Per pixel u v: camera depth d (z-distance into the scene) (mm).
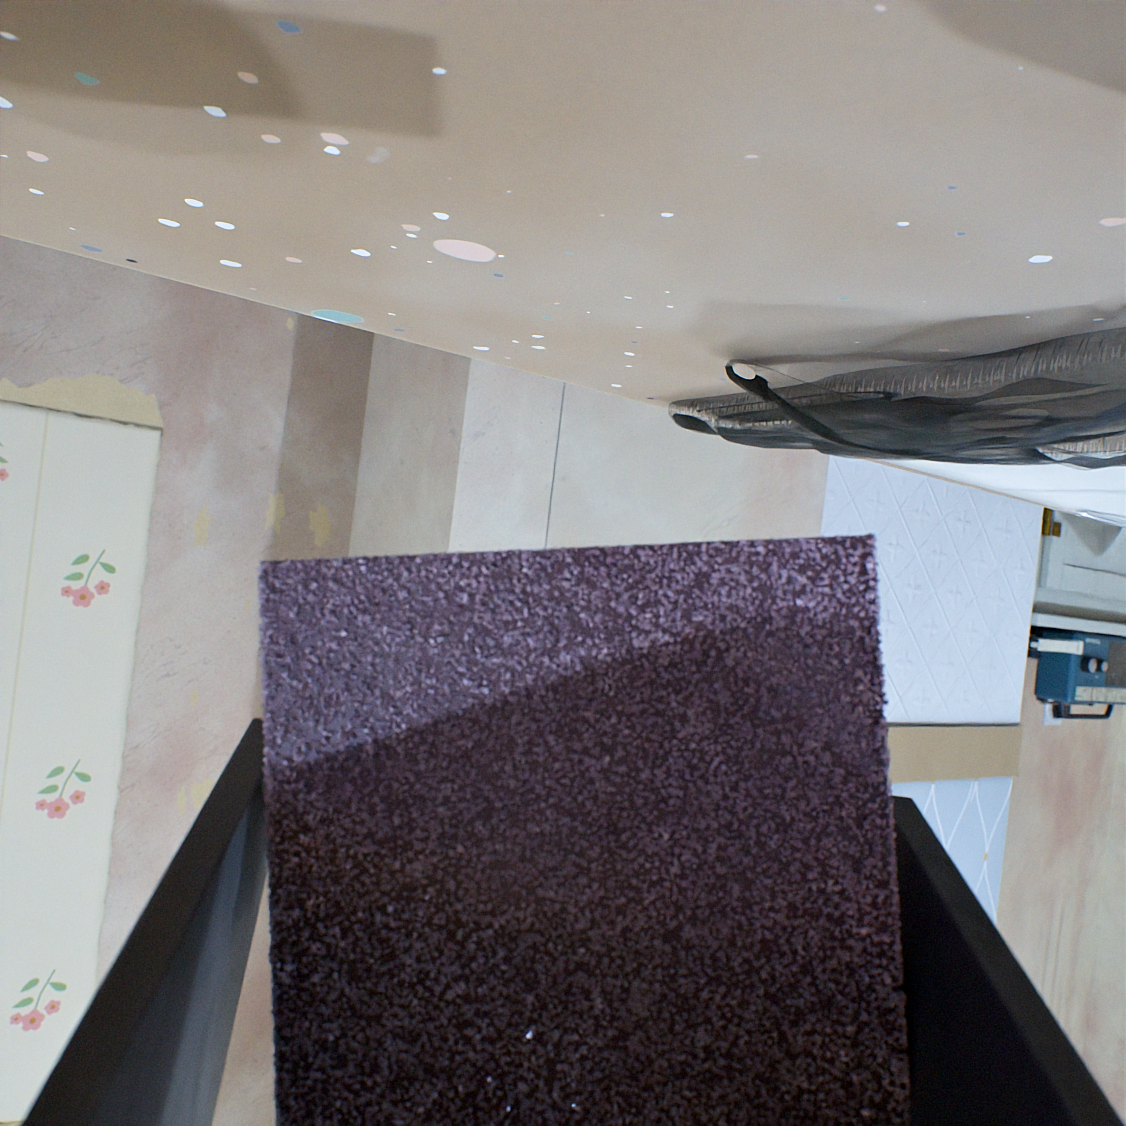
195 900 87
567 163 138
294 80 123
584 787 104
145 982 77
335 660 103
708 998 104
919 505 1672
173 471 1236
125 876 1234
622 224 159
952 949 100
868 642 106
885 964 105
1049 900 2638
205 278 226
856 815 106
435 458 1188
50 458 1152
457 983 102
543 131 129
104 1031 72
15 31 119
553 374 291
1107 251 147
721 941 104
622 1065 102
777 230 154
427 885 102
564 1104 102
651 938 104
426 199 159
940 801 1769
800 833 105
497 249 180
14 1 112
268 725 102
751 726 105
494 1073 102
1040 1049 85
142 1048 75
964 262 158
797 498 1488
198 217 182
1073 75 101
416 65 115
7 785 1149
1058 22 92
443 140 135
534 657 104
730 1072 103
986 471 378
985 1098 91
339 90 124
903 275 168
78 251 216
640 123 123
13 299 1120
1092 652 2157
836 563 107
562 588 105
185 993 86
